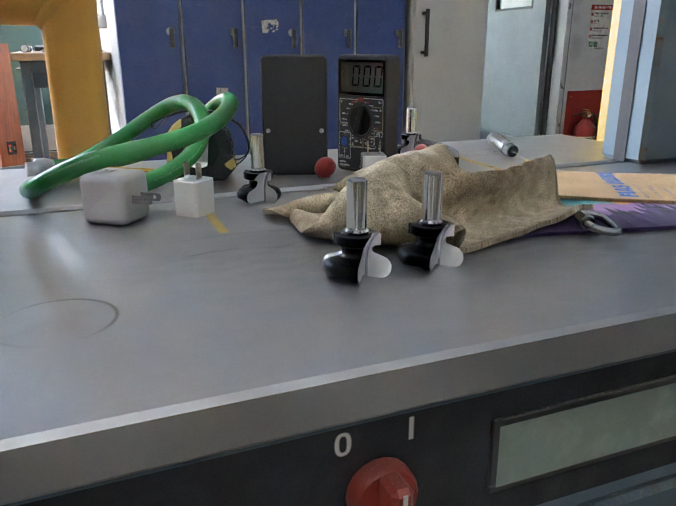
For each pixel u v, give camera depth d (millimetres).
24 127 5768
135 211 527
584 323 339
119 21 2934
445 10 3475
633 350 355
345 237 389
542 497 390
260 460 306
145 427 257
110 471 257
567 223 513
